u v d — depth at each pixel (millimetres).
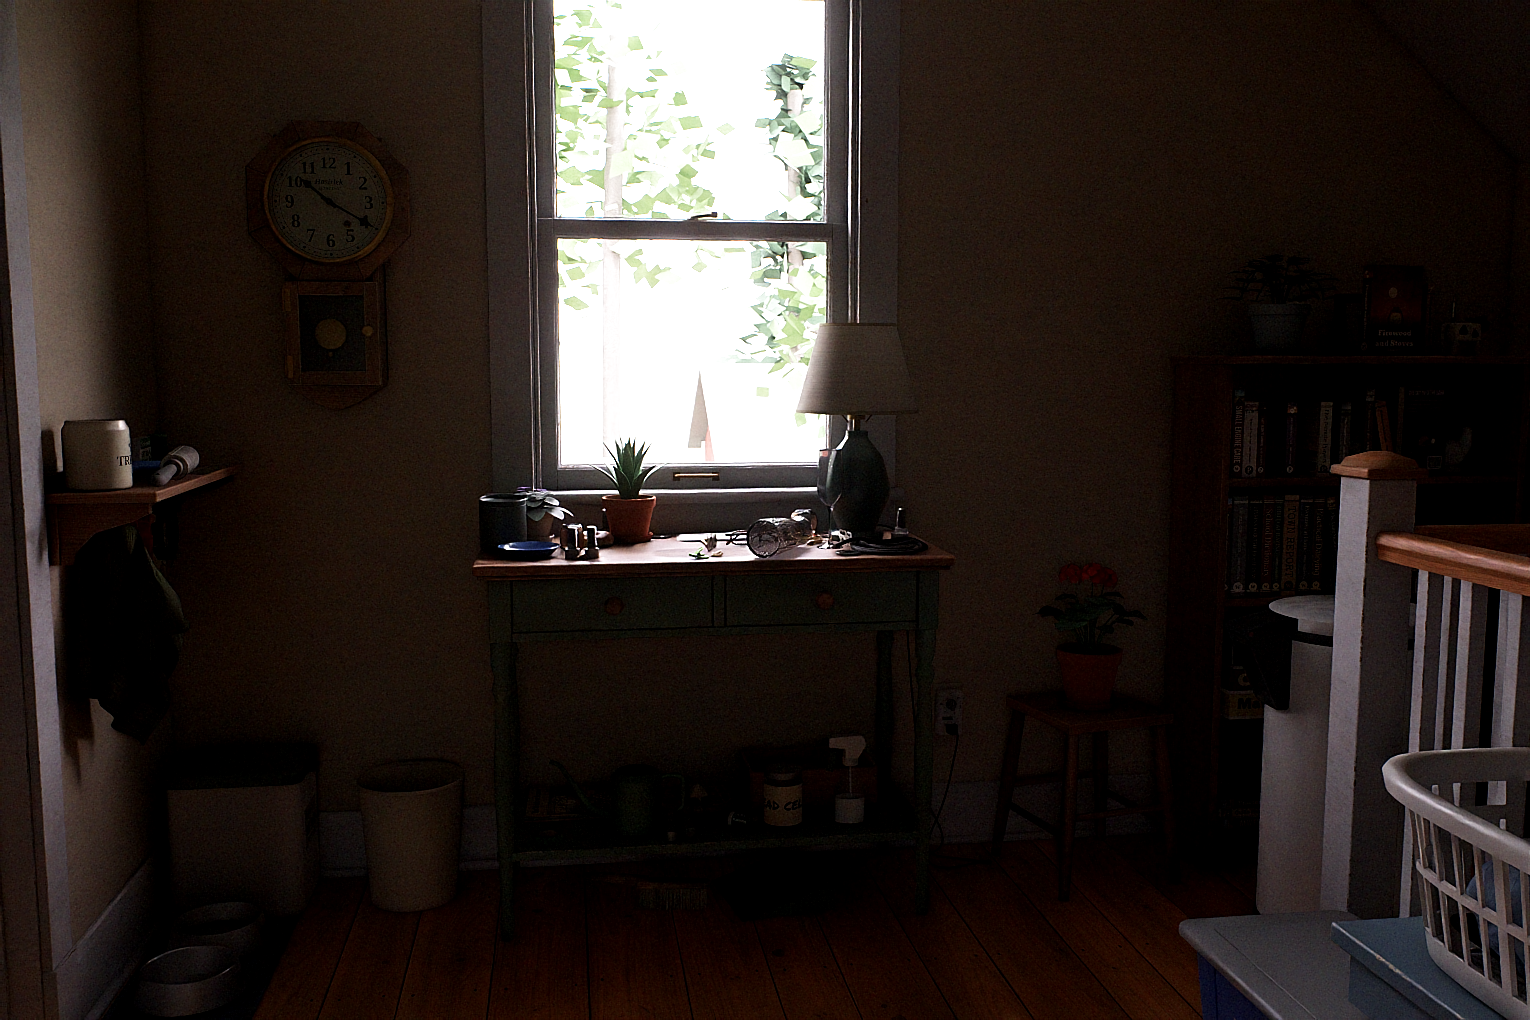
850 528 3087
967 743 3439
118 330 2793
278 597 3144
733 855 3348
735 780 3358
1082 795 3484
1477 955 1693
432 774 3179
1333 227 3430
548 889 3139
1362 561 2357
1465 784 2156
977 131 3266
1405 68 3411
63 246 2493
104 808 2662
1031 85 3273
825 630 2883
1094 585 3232
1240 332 3425
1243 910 3025
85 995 2494
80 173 2587
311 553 3144
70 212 2531
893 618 2904
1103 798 3428
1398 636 2374
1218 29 3327
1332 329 3461
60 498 2370
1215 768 3231
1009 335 3335
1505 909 1532
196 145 3007
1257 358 3115
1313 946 2236
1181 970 2728
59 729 2434
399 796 2954
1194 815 3316
